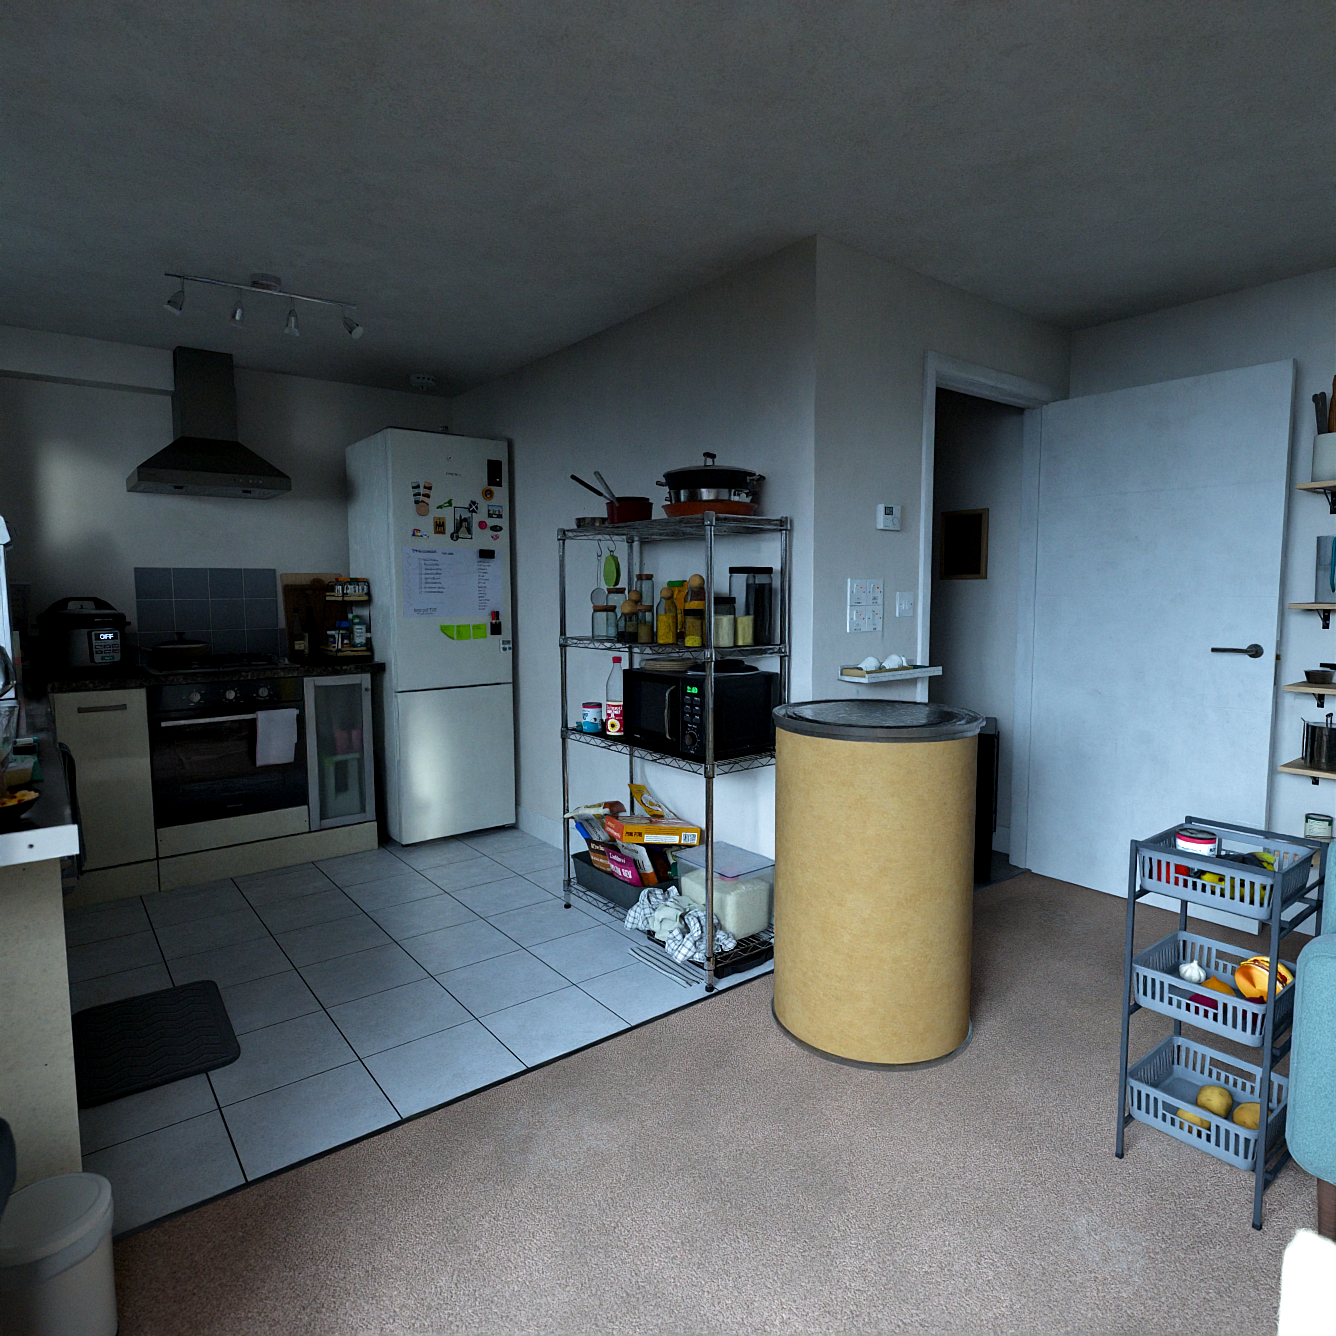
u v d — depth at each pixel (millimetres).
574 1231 1612
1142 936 2958
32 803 1261
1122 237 2568
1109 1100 2015
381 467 3847
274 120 1907
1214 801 3031
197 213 2376
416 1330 1398
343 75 1742
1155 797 3190
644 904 2779
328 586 4291
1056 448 3415
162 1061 2182
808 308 2571
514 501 4176
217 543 4017
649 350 3222
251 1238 1598
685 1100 2023
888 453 2814
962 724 2182
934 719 2217
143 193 2255
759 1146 1855
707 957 2552
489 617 4109
